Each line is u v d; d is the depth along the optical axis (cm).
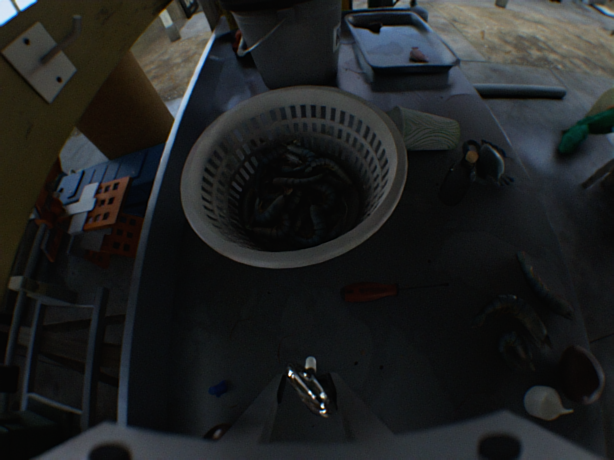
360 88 52.5
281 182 36.8
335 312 33.9
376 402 28.2
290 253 25.3
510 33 201.9
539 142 136.0
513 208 35.4
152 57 284.1
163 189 38.3
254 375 31.9
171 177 40.7
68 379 117.8
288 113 39.6
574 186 118.5
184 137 45.4
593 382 18.5
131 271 142.4
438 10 235.6
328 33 42.7
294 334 33.5
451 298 31.9
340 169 38.5
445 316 31.1
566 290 28.5
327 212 37.5
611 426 63.9
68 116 19.9
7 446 31.1
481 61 180.5
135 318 29.1
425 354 29.6
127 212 145.2
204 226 28.3
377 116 31.8
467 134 43.0
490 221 35.3
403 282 34.0
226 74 64.1
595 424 19.7
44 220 58.9
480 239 34.5
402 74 53.1
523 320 27.4
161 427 28.8
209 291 37.9
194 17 334.3
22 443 34.6
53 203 59.1
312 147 43.8
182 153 44.5
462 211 36.8
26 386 54.4
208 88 56.6
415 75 52.5
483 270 32.5
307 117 39.9
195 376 32.8
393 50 57.9
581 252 102.4
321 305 34.6
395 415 27.1
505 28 207.7
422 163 41.6
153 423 27.6
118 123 124.6
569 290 28.3
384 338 31.4
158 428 28.2
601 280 93.5
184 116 45.4
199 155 34.6
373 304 33.5
